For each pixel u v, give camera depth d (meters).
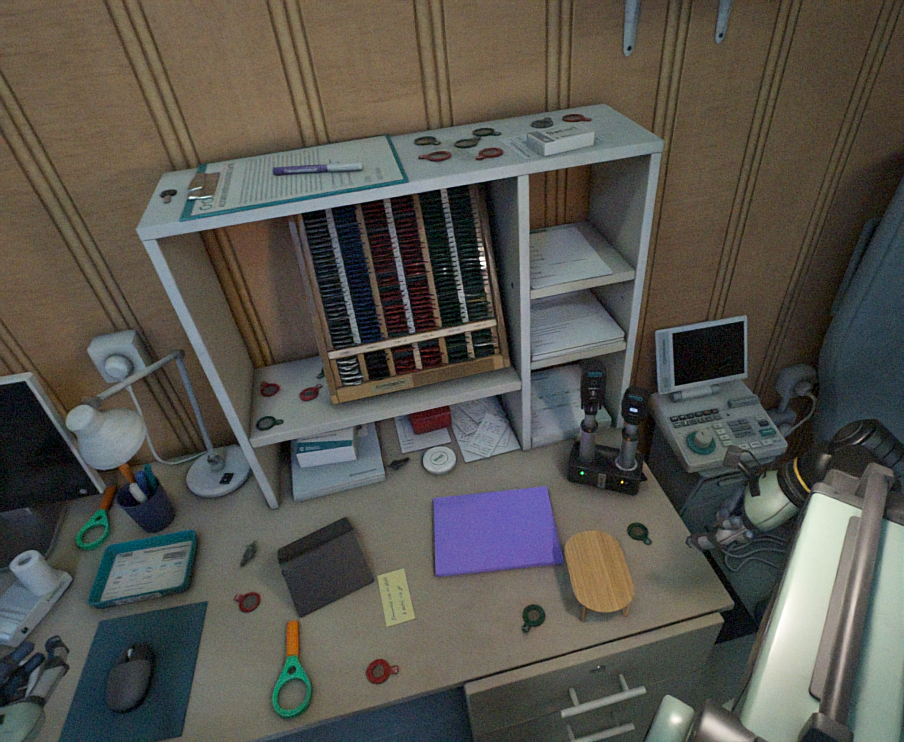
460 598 0.997
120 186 0.947
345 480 1.190
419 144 0.935
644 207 0.937
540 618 0.955
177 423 1.271
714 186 1.209
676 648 0.957
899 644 0.407
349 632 0.966
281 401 1.127
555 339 1.111
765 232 1.316
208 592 1.044
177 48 0.849
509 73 0.977
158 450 1.305
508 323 1.122
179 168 0.951
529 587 1.002
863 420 0.641
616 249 1.074
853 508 0.515
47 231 0.964
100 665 0.953
